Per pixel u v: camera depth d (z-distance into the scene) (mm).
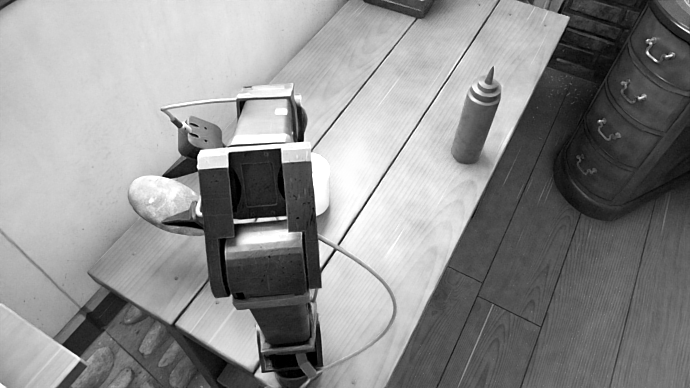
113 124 814
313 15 1256
